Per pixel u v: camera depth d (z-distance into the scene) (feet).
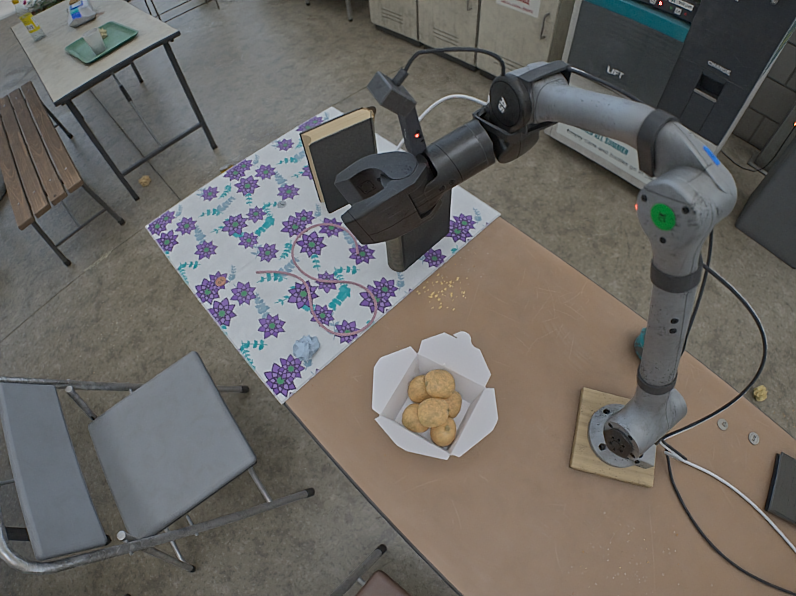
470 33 7.207
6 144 5.616
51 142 5.458
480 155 1.692
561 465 2.121
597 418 2.150
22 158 5.339
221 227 3.052
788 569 1.727
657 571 1.812
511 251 2.831
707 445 2.109
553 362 2.417
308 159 2.751
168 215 3.153
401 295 2.685
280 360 2.490
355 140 2.676
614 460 2.034
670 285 1.260
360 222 1.713
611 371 2.369
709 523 1.900
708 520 1.908
